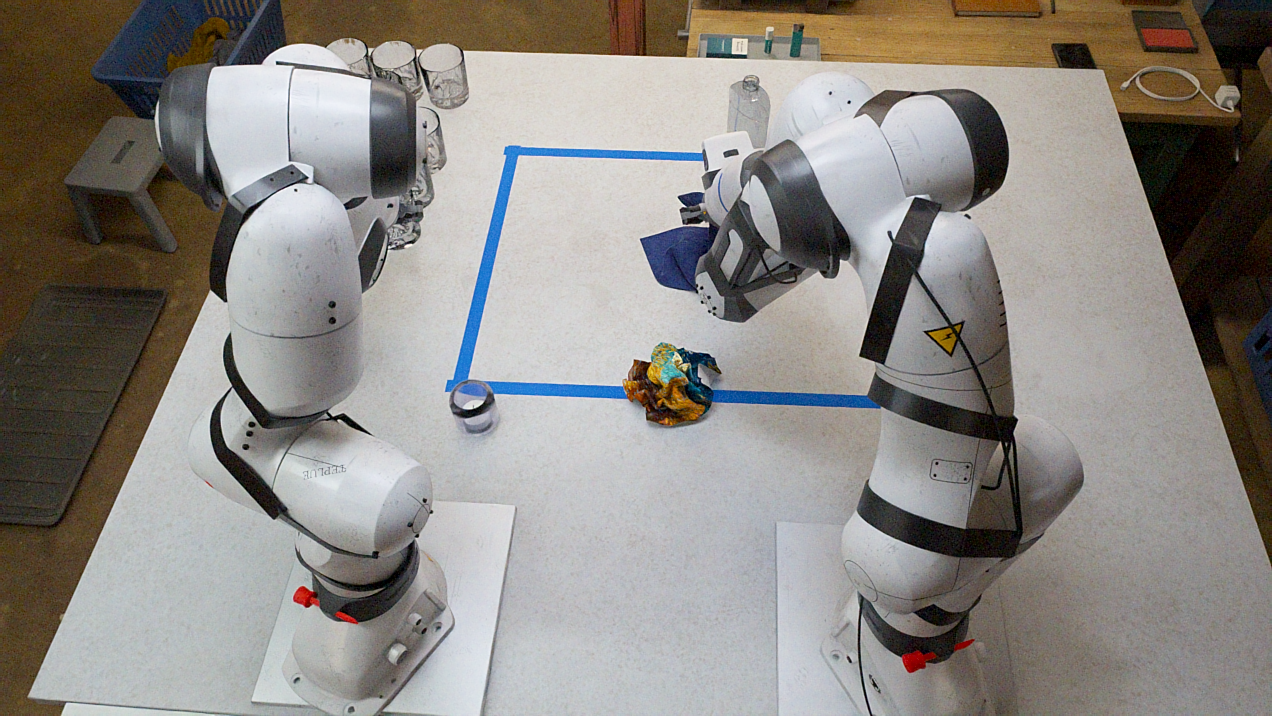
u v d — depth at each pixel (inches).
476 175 65.04
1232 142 116.60
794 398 53.58
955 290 27.59
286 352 30.23
